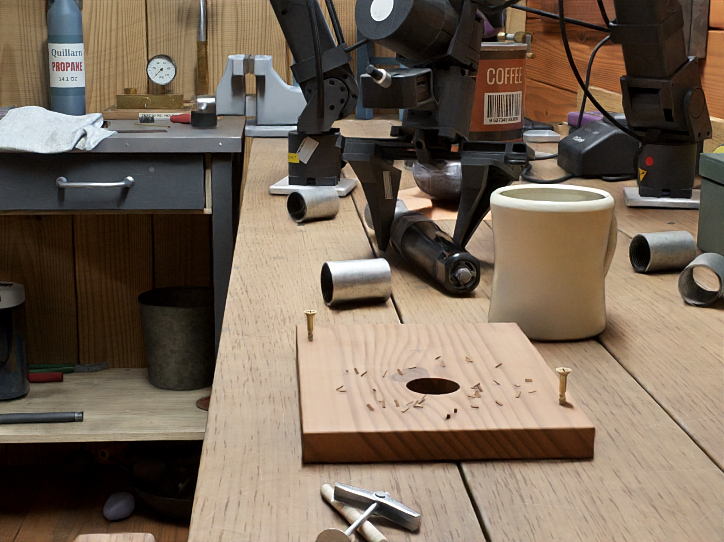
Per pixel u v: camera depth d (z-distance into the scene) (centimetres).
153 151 224.7
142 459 262.7
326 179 133.7
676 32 121.1
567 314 75.8
